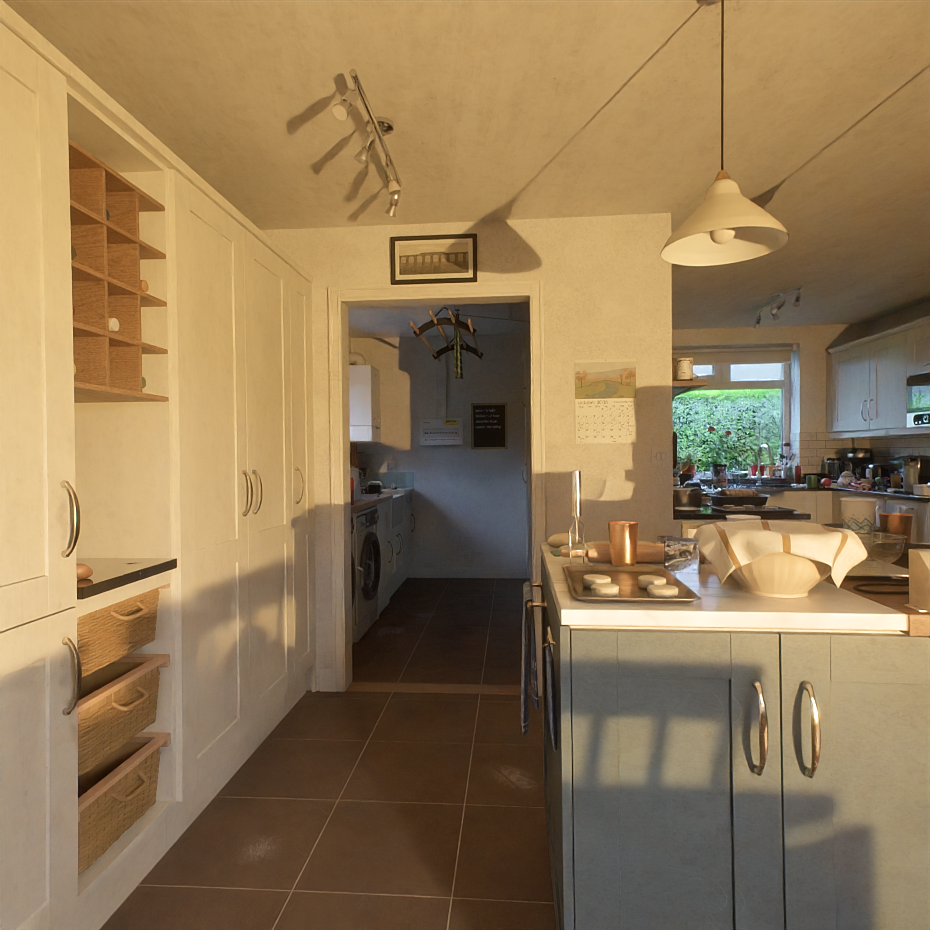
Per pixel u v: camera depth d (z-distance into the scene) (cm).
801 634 117.0
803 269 403.9
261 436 255.8
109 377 162.7
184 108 210.8
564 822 121.1
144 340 190.4
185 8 164.6
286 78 194.4
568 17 168.9
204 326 209.8
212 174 259.3
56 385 141.0
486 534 609.5
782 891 117.5
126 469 191.2
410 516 606.4
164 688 190.7
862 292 465.1
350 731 273.7
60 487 141.9
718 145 239.7
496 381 607.5
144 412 190.6
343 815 210.4
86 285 161.9
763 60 188.8
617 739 119.8
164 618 190.6
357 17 168.0
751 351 595.2
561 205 294.4
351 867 184.1
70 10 165.5
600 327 308.7
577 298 309.5
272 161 248.2
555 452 311.0
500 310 505.9
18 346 131.5
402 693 316.5
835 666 116.4
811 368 583.1
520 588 560.4
